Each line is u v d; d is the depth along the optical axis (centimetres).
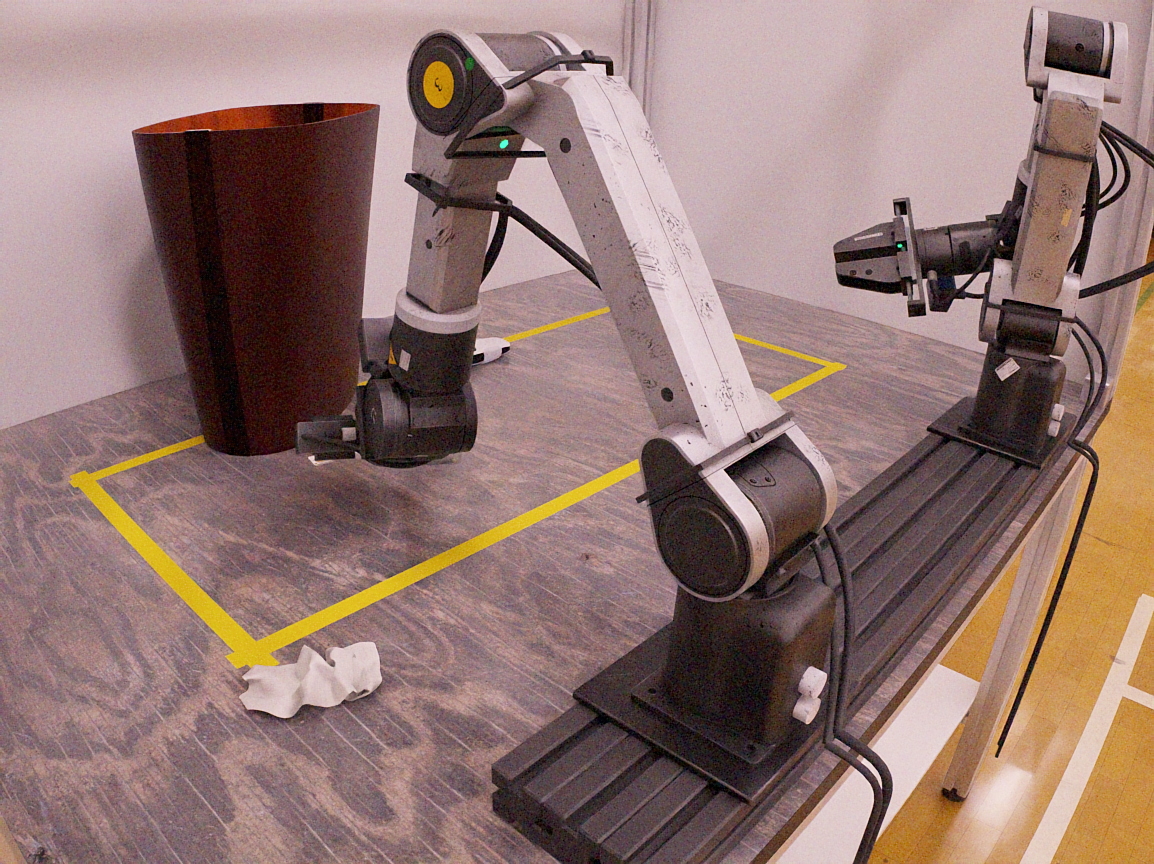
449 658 61.1
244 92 101.0
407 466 69.7
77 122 86.5
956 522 72.6
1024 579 126.6
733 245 151.8
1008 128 113.6
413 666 60.1
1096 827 138.3
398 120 119.9
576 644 63.1
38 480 80.8
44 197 86.6
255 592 66.7
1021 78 109.7
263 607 65.1
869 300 137.6
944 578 64.8
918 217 127.5
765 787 45.2
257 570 69.5
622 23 146.7
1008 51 109.6
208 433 87.9
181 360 107.0
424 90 46.9
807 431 98.4
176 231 76.7
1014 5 106.5
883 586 63.7
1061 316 80.7
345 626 63.7
